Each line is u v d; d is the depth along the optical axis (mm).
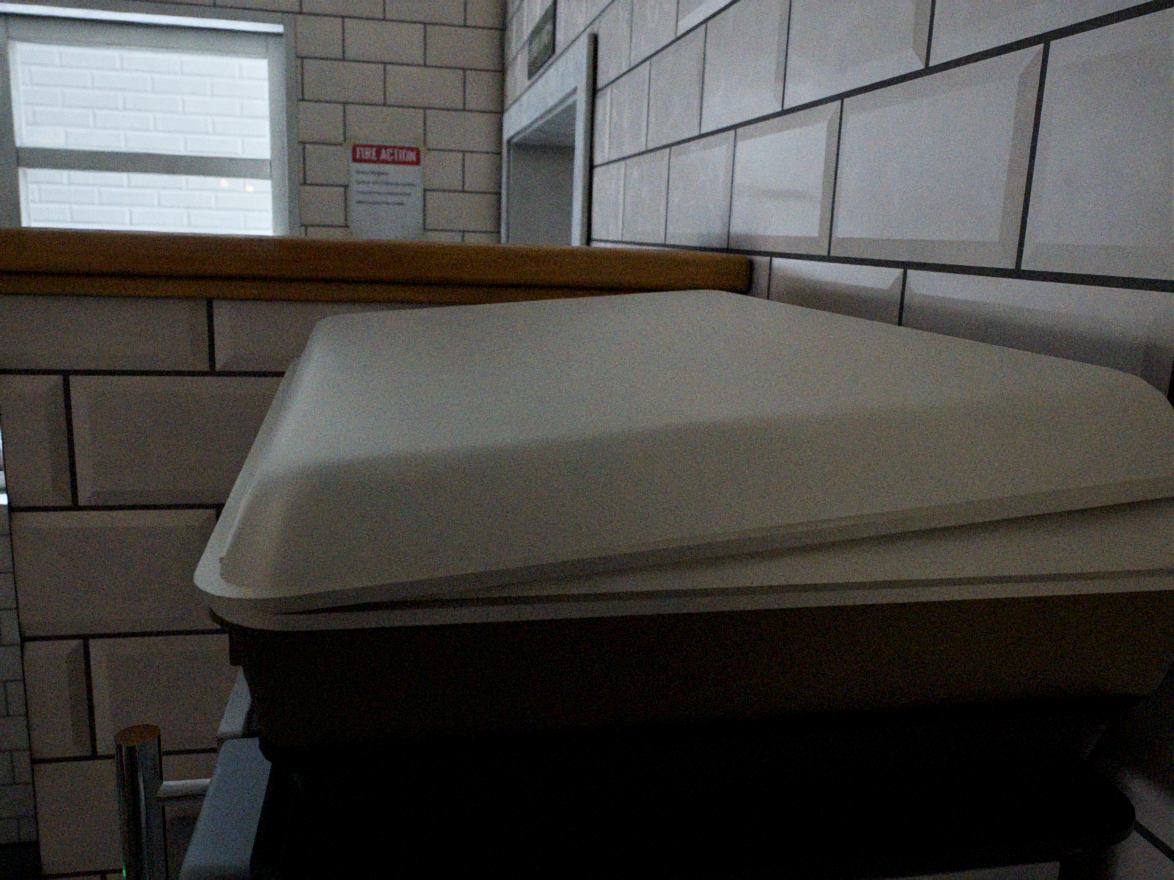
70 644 746
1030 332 434
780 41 716
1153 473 279
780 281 715
